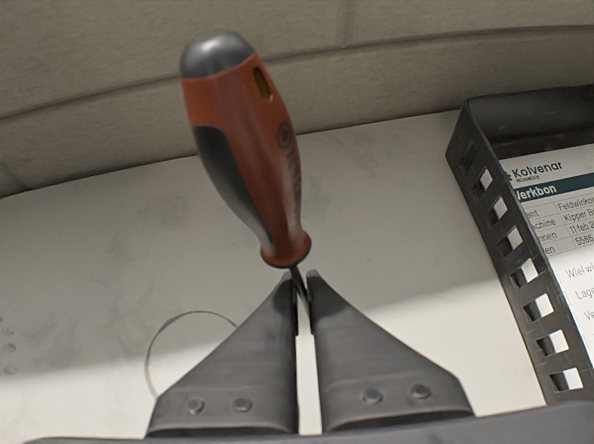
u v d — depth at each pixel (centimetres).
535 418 7.4
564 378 24.4
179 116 30.6
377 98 33.4
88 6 20.9
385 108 34.8
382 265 29.1
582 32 30.2
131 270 29.4
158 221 31.3
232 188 10.3
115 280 29.1
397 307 27.6
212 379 10.1
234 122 9.1
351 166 33.1
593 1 26.9
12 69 23.1
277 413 9.1
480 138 26.6
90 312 28.0
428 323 27.0
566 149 32.9
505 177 24.7
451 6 26.1
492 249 28.2
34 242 30.7
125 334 27.2
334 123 35.3
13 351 26.7
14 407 24.8
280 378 10.2
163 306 28.1
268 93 9.5
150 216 31.5
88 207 32.1
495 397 24.5
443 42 29.3
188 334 27.2
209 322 27.5
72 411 24.8
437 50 29.7
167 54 25.3
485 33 29.1
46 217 31.8
